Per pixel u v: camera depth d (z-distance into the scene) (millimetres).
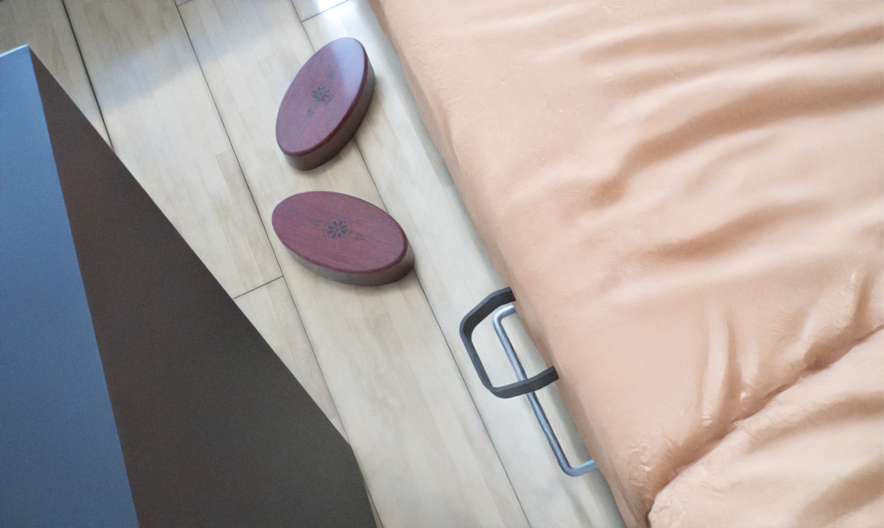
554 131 1256
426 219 1699
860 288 1143
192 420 887
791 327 1141
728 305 1153
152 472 754
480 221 1369
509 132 1264
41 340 754
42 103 830
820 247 1159
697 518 1075
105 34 1941
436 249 1678
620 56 1279
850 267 1149
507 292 1331
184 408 879
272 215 1698
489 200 1262
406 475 1558
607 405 1146
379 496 1554
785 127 1227
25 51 849
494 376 1589
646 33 1279
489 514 1518
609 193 1219
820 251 1155
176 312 963
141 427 767
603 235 1199
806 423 1097
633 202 1212
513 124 1267
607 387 1147
